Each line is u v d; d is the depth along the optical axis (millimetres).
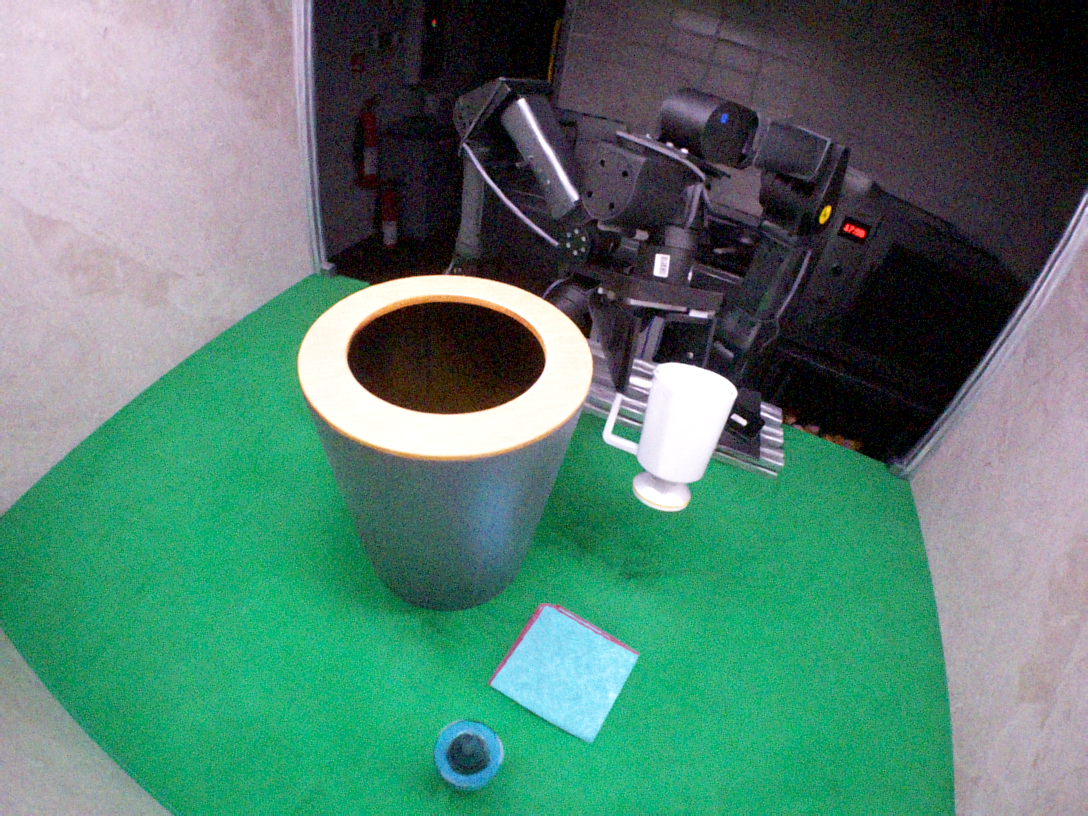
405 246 3150
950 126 1388
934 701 494
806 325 1506
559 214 594
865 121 1531
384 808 365
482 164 647
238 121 671
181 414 670
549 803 393
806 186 520
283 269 940
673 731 462
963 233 1498
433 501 350
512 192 1677
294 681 437
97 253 524
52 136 385
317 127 2195
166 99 524
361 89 2356
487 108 572
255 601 491
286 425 695
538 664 494
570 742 443
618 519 670
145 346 668
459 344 543
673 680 507
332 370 355
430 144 2648
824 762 438
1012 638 433
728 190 1932
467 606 532
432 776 397
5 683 246
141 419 645
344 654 472
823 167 485
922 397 1546
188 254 692
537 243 1671
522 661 494
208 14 509
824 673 525
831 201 519
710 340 455
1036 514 469
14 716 211
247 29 589
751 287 636
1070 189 1262
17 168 356
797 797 408
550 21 4120
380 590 536
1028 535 472
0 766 138
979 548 564
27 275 426
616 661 508
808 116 1614
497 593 551
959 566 596
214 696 401
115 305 586
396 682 461
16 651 342
